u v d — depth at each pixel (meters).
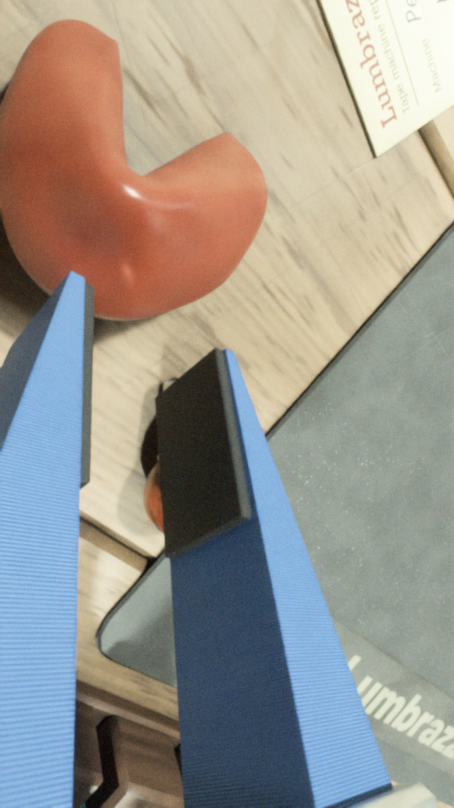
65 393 0.057
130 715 0.165
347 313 0.159
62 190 0.086
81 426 0.058
